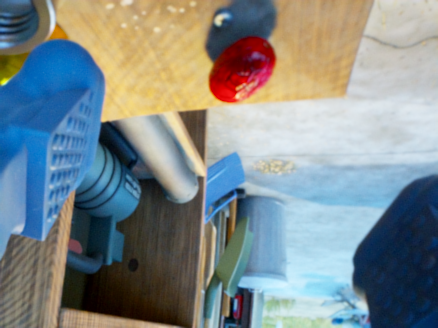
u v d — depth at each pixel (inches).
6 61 6.16
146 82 7.86
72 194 13.79
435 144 56.38
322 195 87.64
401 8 34.68
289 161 73.88
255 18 5.46
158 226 35.19
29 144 2.48
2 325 13.74
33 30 4.22
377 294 3.00
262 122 61.55
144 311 34.79
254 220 96.10
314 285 225.17
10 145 2.43
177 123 25.20
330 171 74.10
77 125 2.93
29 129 2.41
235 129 65.84
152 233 35.39
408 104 48.15
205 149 33.84
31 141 2.46
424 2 33.93
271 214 95.02
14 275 13.77
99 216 30.51
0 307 13.90
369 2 4.83
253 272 93.55
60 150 2.76
